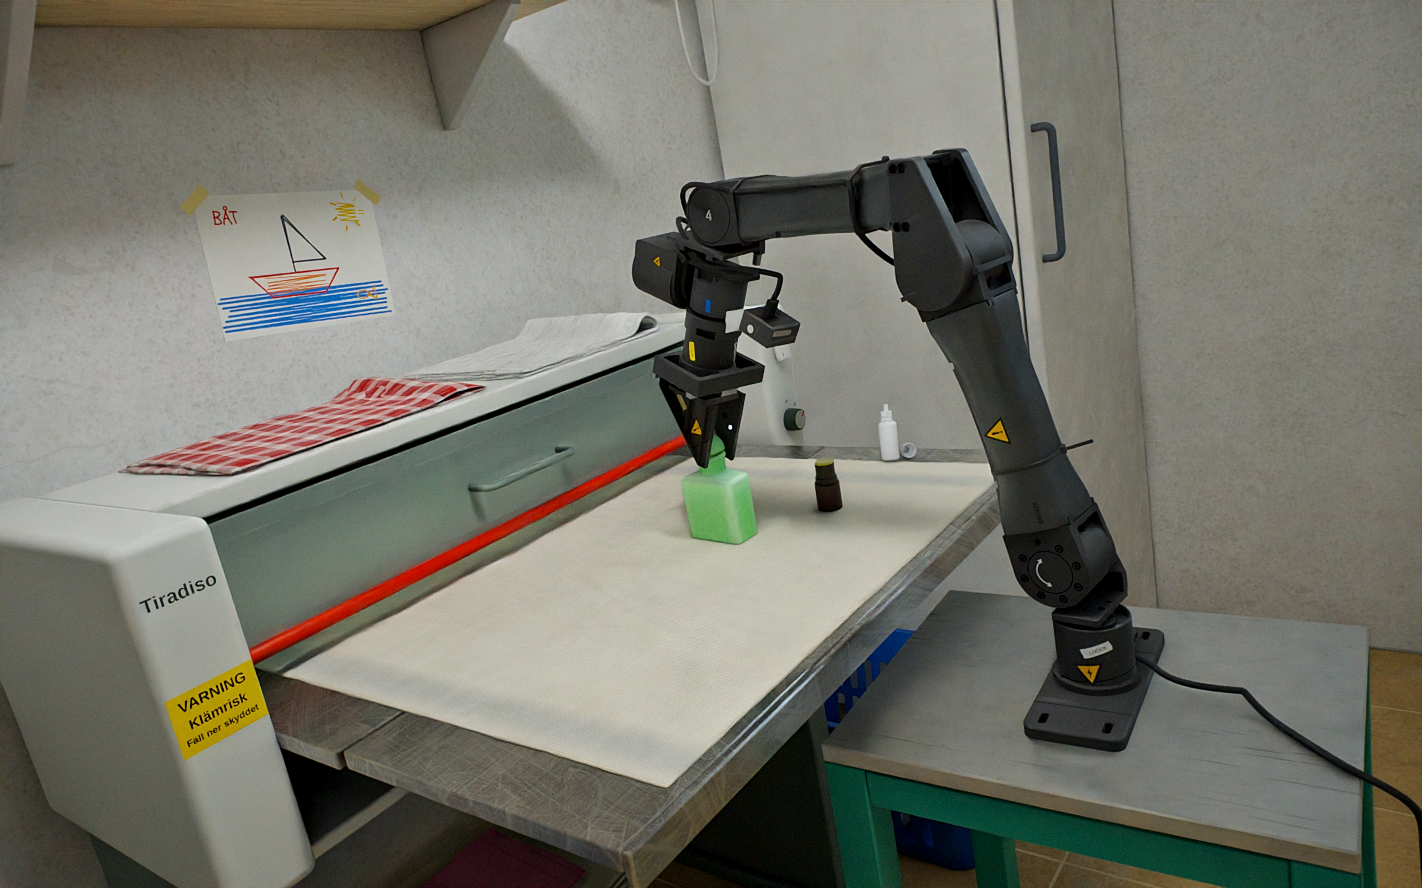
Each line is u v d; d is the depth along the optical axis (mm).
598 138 1744
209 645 776
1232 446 2165
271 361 1272
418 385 1190
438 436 1206
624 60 1797
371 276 1385
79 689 851
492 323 1555
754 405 1416
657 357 1007
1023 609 992
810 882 1674
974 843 1107
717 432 1061
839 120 1819
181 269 1184
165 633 750
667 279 991
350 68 1360
